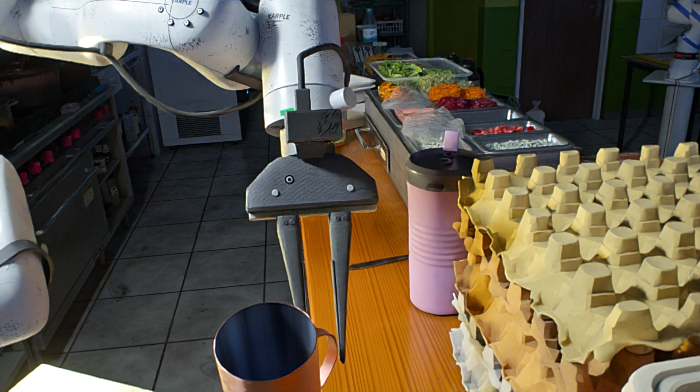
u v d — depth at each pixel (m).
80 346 2.252
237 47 0.489
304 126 0.407
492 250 0.495
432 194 0.679
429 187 0.663
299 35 0.479
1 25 0.551
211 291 2.615
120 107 4.462
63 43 0.542
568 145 1.003
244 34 0.490
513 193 0.497
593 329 0.357
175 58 4.461
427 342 0.699
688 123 2.996
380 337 0.713
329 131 0.410
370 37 2.837
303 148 0.461
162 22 0.454
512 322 0.525
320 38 0.485
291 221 0.474
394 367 0.658
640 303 0.330
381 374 0.648
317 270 0.879
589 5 4.732
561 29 4.781
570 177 0.588
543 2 4.672
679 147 0.610
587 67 4.944
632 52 4.856
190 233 3.211
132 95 4.439
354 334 0.721
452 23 5.442
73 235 2.363
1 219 0.484
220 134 4.913
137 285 2.691
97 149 3.075
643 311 0.324
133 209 3.579
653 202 0.465
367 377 0.644
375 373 0.650
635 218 0.463
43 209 2.095
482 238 0.532
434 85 1.461
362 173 0.486
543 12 4.704
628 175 0.552
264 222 3.310
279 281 2.676
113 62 0.497
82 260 2.437
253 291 2.601
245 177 4.046
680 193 0.547
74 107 2.461
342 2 8.845
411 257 0.752
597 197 0.518
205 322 2.383
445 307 0.741
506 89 4.835
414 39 7.066
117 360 2.162
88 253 2.516
